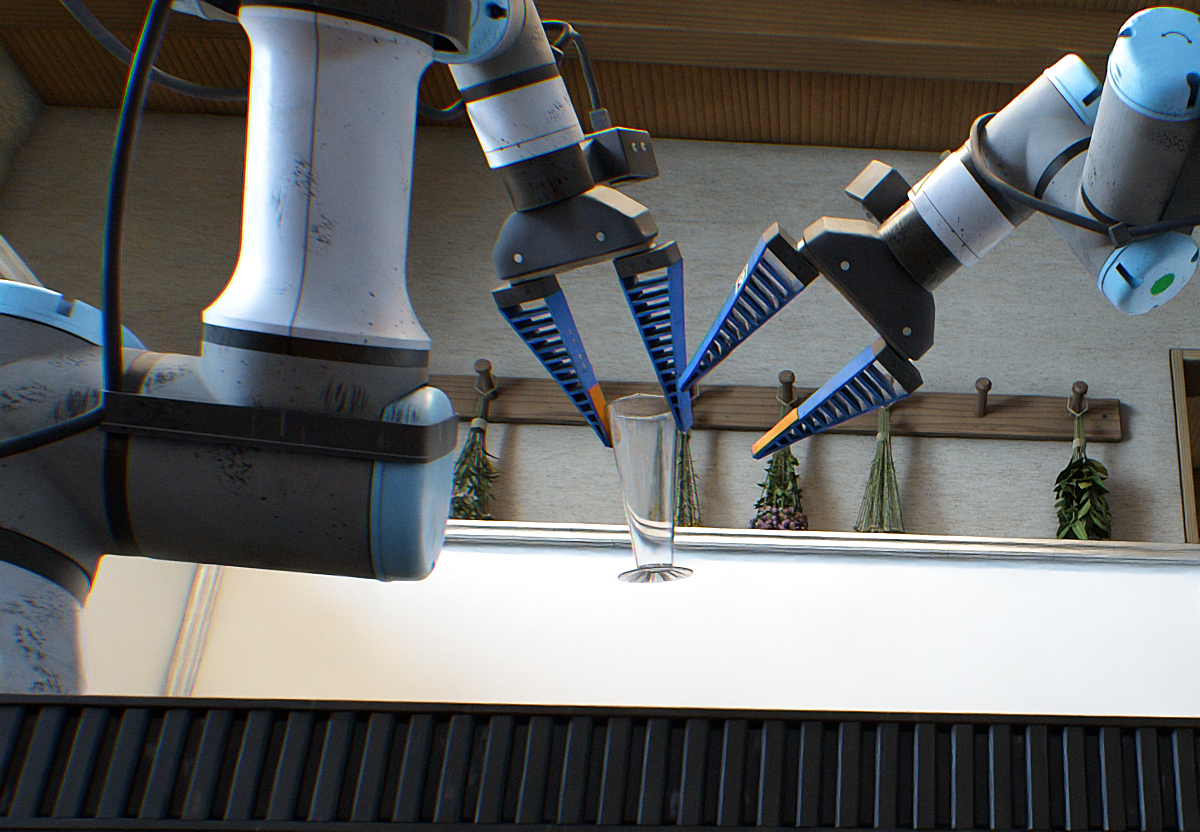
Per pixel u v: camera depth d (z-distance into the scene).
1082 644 1.624
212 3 0.591
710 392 2.300
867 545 1.631
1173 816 0.460
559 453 2.251
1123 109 0.749
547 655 1.553
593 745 0.451
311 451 0.574
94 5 2.149
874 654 1.593
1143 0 2.296
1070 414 2.335
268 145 0.568
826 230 0.886
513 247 0.915
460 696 1.522
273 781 0.436
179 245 2.362
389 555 0.599
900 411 2.316
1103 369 2.417
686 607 1.595
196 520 0.575
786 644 1.587
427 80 2.426
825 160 2.569
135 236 2.362
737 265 2.446
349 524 0.586
